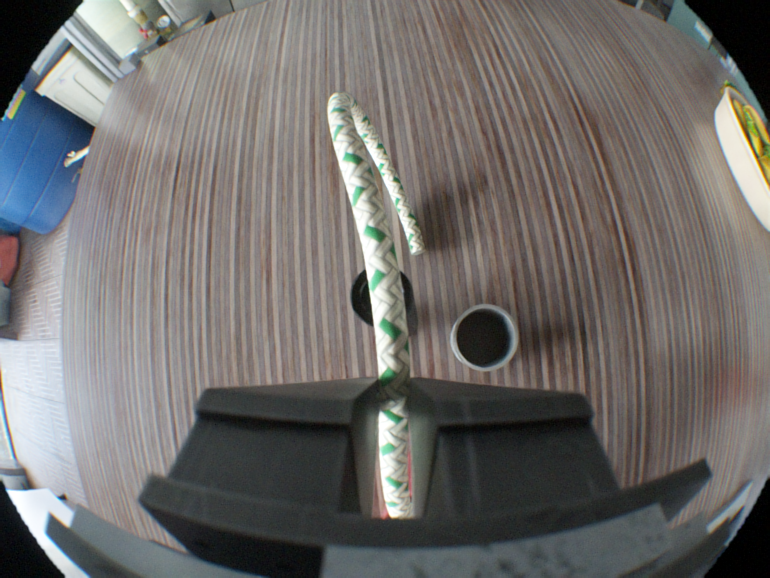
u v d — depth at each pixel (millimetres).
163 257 314
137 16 570
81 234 341
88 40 252
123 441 292
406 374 126
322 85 322
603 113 285
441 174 292
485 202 284
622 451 239
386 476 137
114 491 285
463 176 290
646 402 243
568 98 291
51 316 1273
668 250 258
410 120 304
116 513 281
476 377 265
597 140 281
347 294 286
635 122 279
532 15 314
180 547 268
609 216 270
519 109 294
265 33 350
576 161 281
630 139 277
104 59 322
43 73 595
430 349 273
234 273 301
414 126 302
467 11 322
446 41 316
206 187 319
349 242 292
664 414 238
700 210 258
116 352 307
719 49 456
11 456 1256
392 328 123
